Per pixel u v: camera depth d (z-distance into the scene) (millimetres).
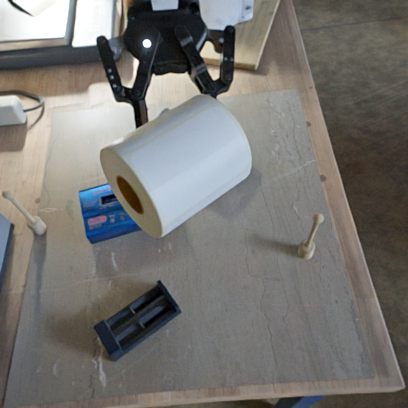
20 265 624
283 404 1034
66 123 764
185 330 555
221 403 1327
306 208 636
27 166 720
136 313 561
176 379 526
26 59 809
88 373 538
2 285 602
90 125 757
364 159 1758
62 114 776
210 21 822
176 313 556
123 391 524
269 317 556
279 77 784
